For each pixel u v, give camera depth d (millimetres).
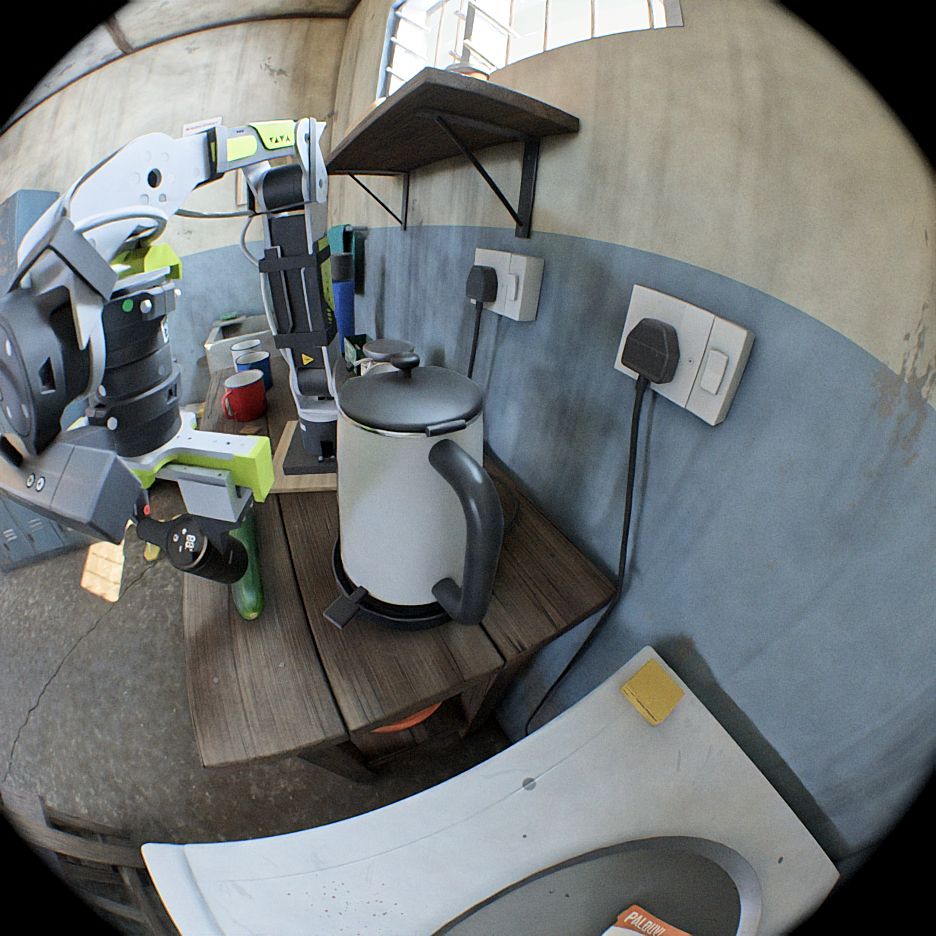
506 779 217
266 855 130
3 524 693
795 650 200
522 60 260
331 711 261
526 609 371
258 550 398
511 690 792
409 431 239
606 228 303
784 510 215
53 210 53
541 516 494
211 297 1319
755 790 156
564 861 140
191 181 115
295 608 343
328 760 452
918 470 86
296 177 247
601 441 404
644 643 392
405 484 257
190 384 1490
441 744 869
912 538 92
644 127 203
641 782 202
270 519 442
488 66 376
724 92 109
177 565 201
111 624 907
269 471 199
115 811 333
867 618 129
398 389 264
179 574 1202
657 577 363
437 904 120
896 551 107
